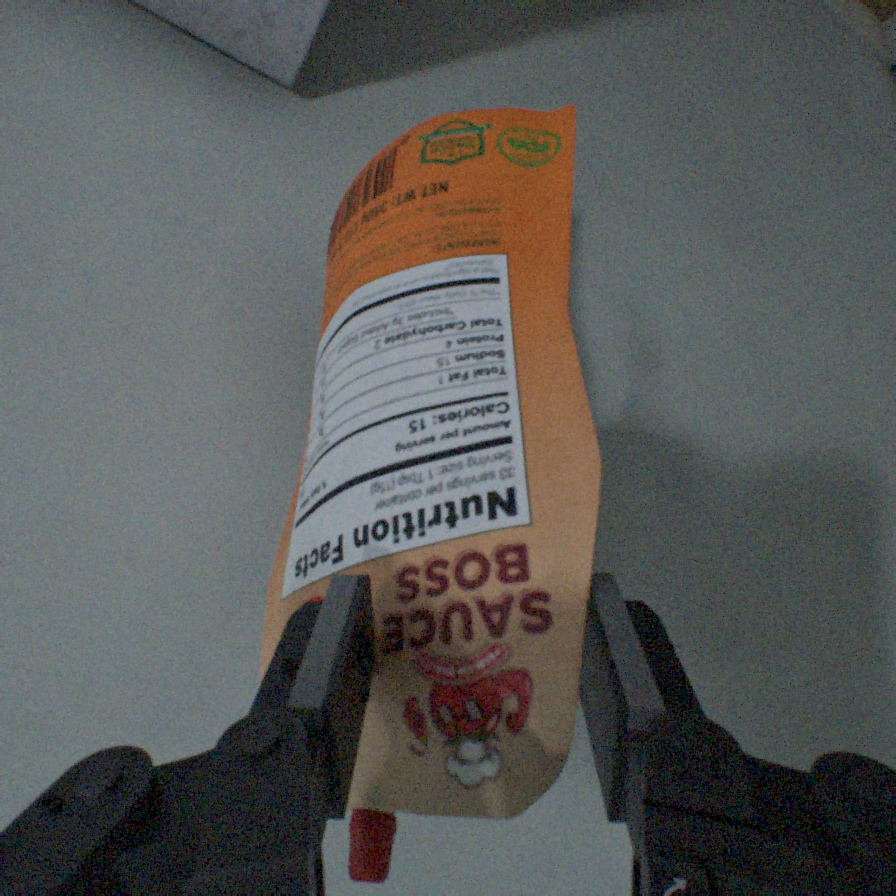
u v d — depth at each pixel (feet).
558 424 0.439
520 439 0.440
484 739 0.360
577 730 0.921
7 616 0.614
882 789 0.240
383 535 0.456
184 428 0.760
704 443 1.311
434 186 0.601
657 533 1.147
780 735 1.149
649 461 1.199
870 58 2.961
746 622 1.200
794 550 1.361
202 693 0.681
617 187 1.449
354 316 0.563
